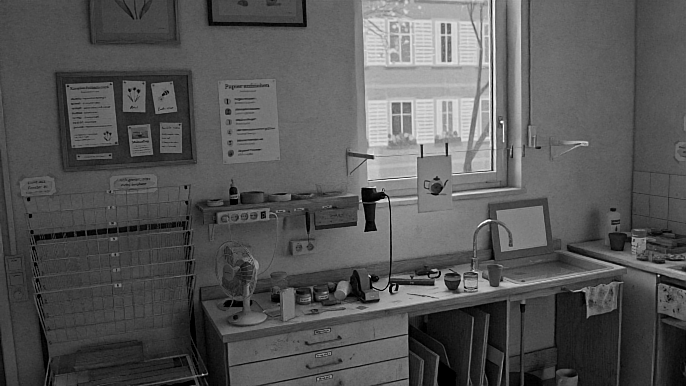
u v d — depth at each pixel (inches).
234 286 107.04
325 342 109.95
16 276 110.96
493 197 148.93
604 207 162.70
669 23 150.52
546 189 154.73
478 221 148.04
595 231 162.40
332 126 131.55
